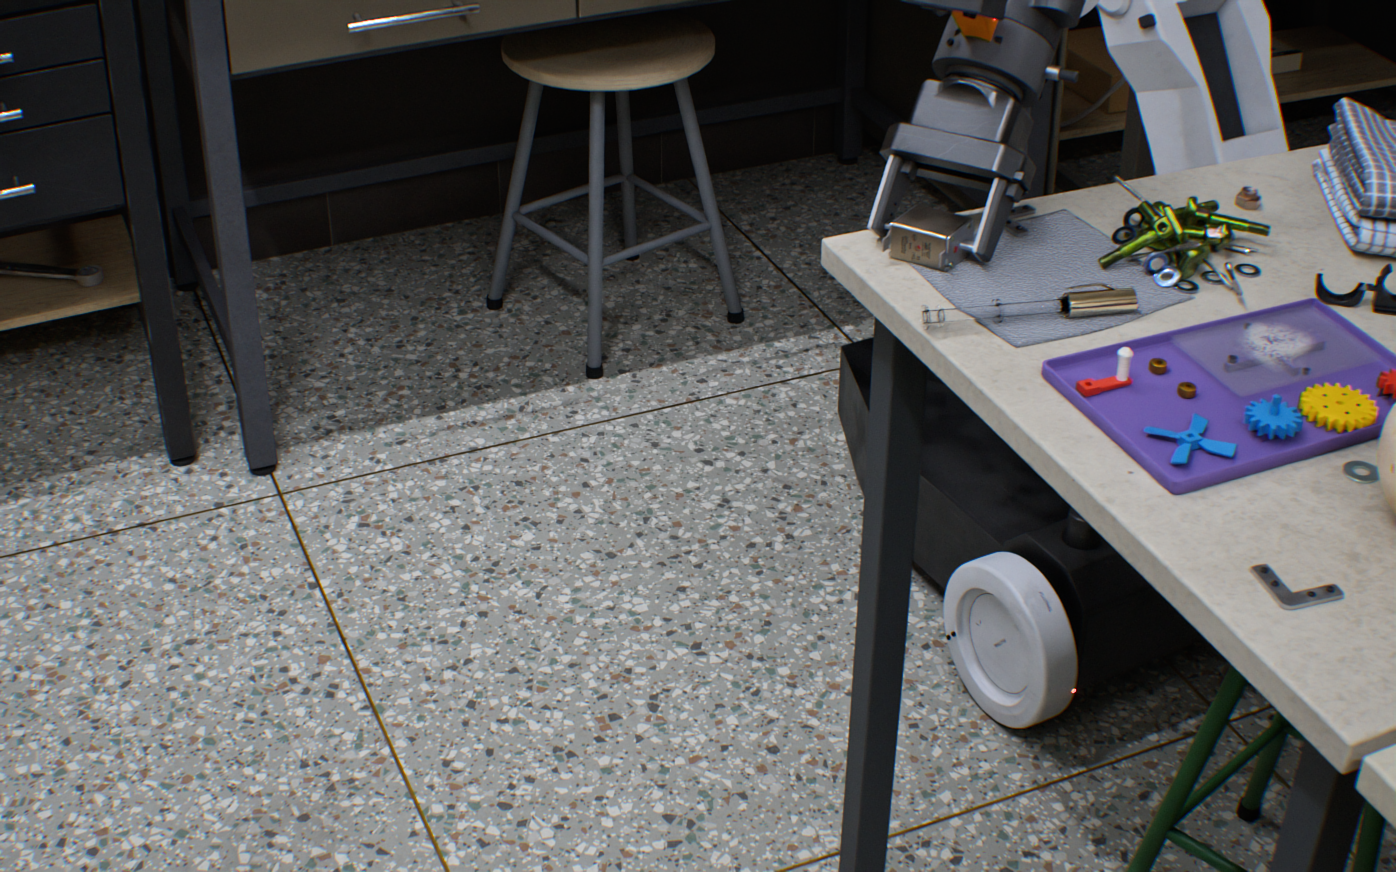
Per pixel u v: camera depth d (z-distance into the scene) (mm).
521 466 2630
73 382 2829
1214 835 2006
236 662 2271
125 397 2791
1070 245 1483
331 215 3172
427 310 3006
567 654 2286
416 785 2091
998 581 2085
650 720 2184
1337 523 1163
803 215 3283
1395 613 1085
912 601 2368
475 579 2413
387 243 3205
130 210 2410
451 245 3196
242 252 2430
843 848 1823
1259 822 2021
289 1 2283
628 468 2624
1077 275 1441
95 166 2360
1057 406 1283
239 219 2405
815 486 2585
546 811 2057
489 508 2545
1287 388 1296
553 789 2087
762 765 2118
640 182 3000
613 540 2483
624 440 2684
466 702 2211
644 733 2165
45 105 2292
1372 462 1221
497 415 2742
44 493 2577
